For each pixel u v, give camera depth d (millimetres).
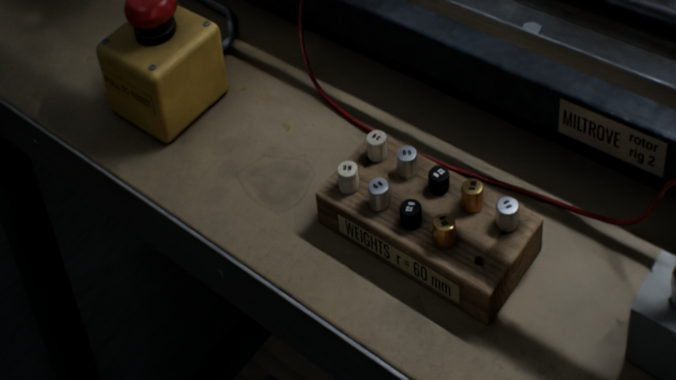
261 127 679
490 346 520
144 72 648
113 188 664
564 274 551
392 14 670
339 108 679
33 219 1012
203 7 803
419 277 552
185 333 1520
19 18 823
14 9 835
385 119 670
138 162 666
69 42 787
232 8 797
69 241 1259
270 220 610
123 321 1391
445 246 541
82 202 1258
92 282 1316
